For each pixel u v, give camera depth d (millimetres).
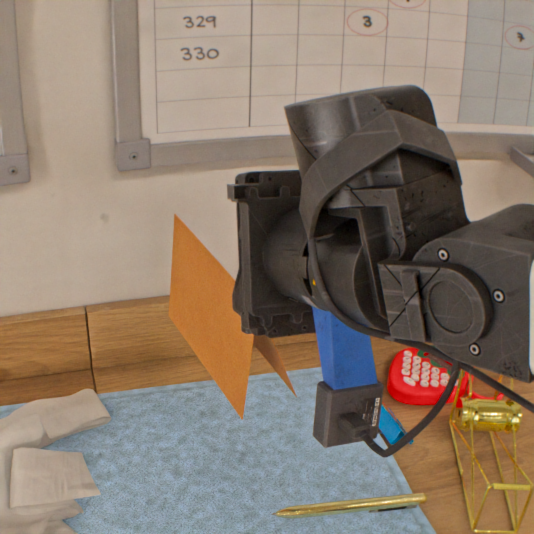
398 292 345
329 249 396
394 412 790
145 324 826
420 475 722
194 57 653
